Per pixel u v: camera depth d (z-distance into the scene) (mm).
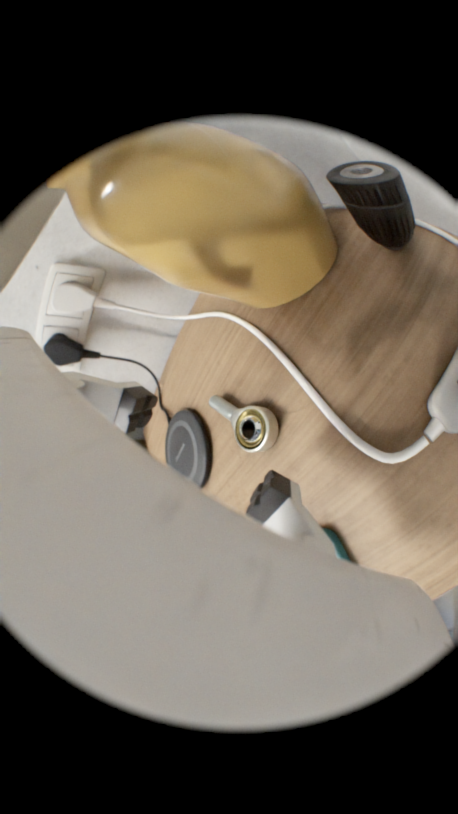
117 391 68
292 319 125
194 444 189
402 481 74
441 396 51
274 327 136
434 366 61
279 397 133
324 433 109
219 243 62
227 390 172
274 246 68
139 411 77
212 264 75
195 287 100
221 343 181
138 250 64
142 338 244
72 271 112
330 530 98
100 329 196
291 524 59
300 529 55
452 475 52
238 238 60
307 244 71
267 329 141
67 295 118
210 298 202
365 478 89
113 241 54
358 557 83
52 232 56
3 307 70
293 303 123
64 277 110
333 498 102
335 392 105
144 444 358
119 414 73
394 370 78
